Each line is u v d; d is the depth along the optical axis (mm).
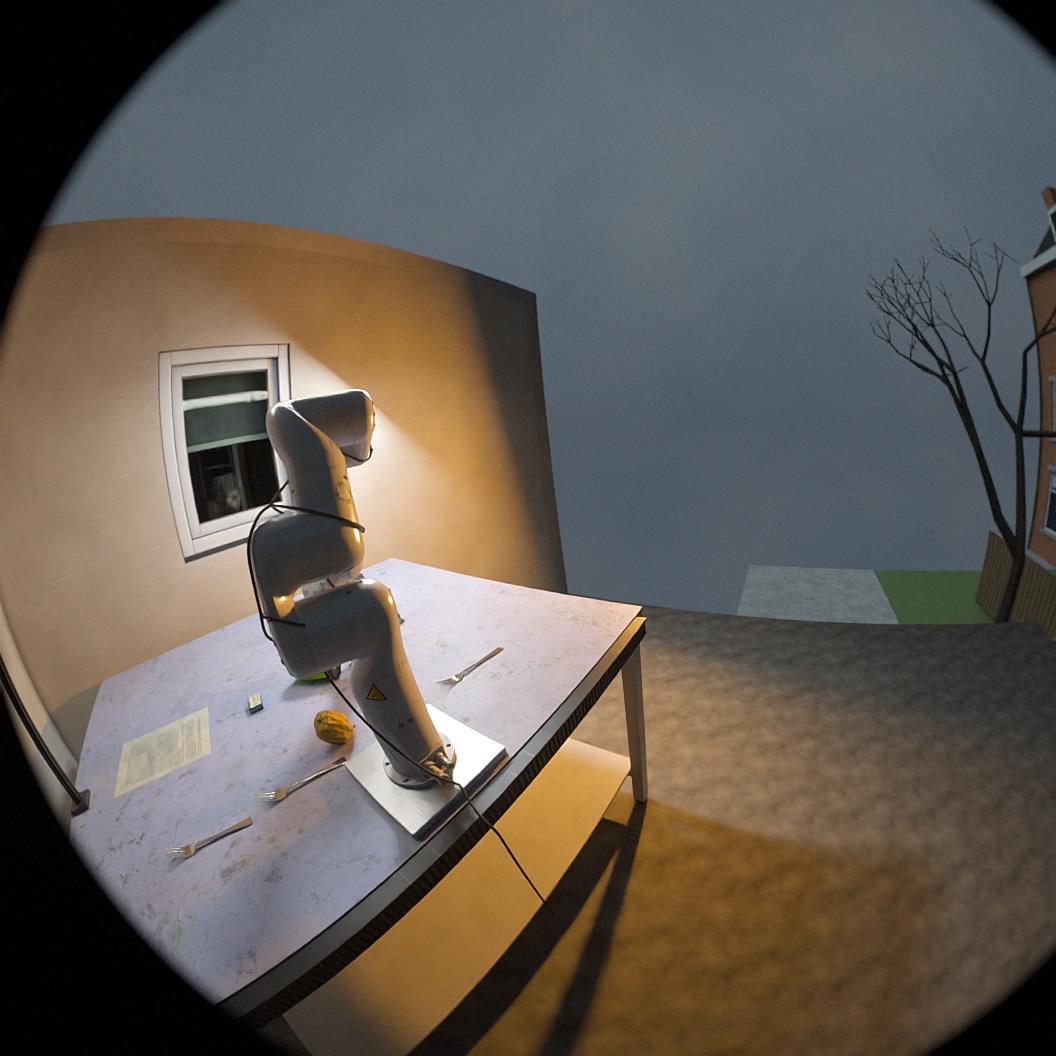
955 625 1669
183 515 738
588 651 772
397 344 1592
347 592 362
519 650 791
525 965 483
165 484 662
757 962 429
